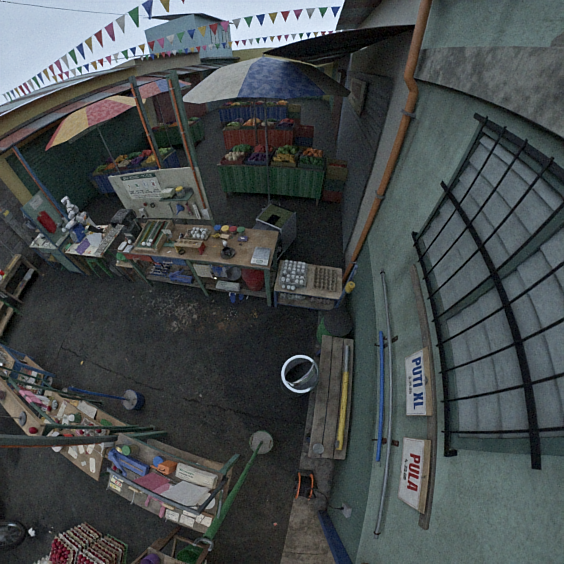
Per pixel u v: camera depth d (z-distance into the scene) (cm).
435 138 76.3
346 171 312.2
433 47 55.5
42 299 258.5
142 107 112.7
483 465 31.7
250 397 198.9
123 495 86.5
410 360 87.7
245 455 166.6
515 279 37.3
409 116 94.7
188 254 196.0
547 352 24.5
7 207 201.4
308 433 178.7
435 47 54.0
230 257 190.6
